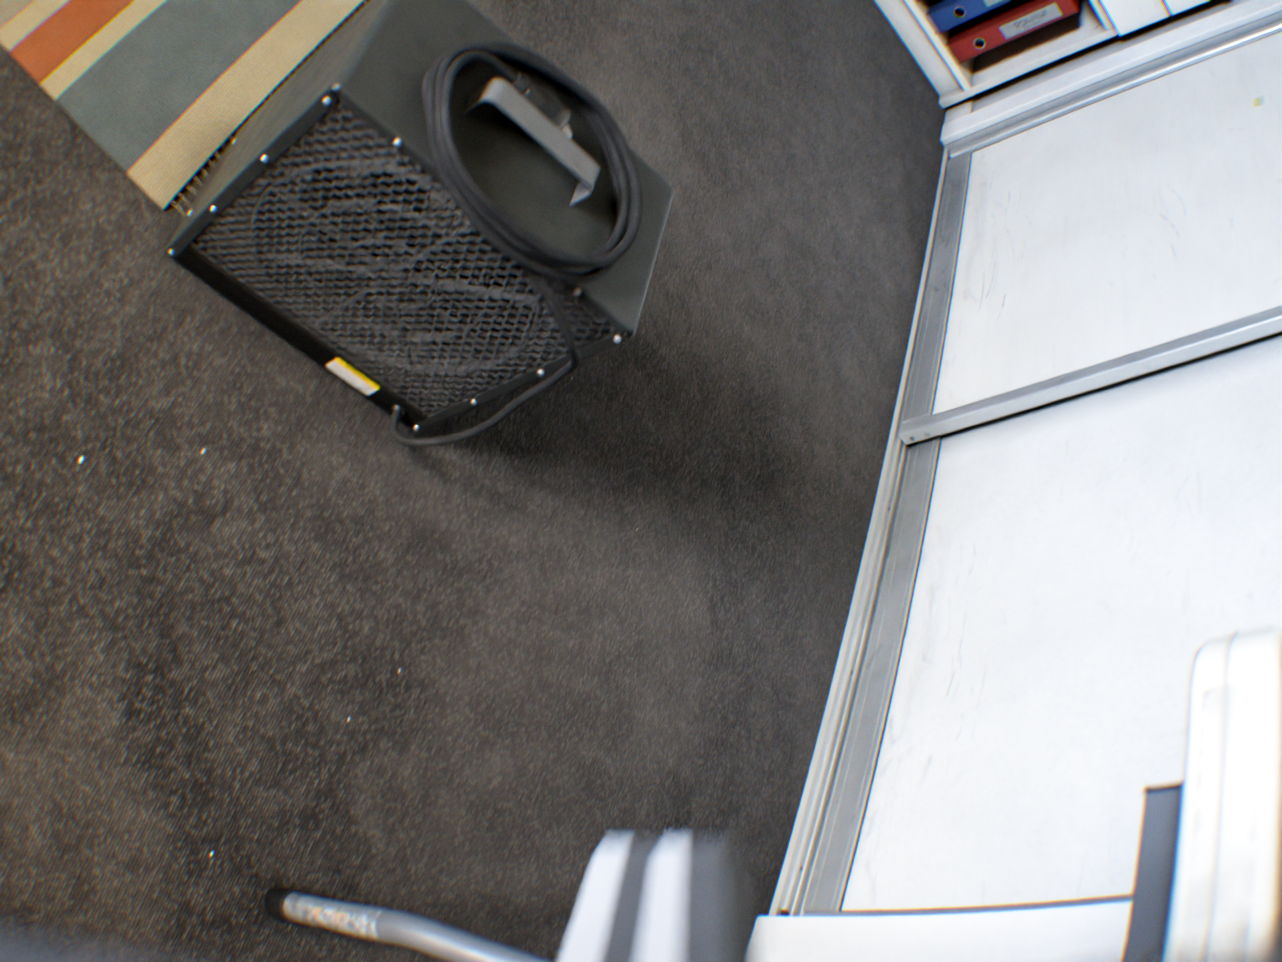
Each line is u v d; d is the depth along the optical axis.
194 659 0.797
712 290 1.451
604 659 1.136
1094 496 1.414
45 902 0.637
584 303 0.804
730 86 1.633
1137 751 1.106
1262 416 1.284
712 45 1.628
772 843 1.264
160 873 0.718
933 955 1.017
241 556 0.853
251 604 0.849
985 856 1.150
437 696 0.967
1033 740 1.219
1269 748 0.337
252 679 0.832
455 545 1.028
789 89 1.781
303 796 0.836
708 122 1.556
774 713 1.328
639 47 1.474
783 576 1.411
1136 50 1.961
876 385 1.731
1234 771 0.341
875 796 1.323
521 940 0.956
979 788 1.224
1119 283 1.609
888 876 1.221
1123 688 1.178
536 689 1.057
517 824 0.994
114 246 0.821
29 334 0.745
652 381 1.309
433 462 1.032
